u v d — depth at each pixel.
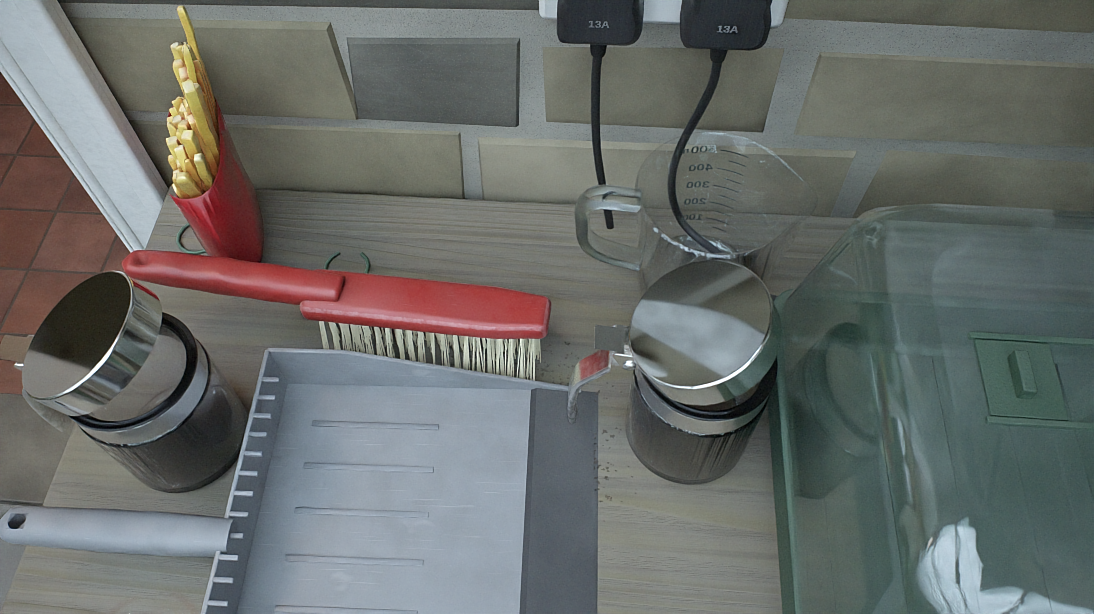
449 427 0.562
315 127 0.638
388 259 0.640
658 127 0.612
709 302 0.449
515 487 0.539
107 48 0.576
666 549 0.521
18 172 1.866
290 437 0.561
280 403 0.569
